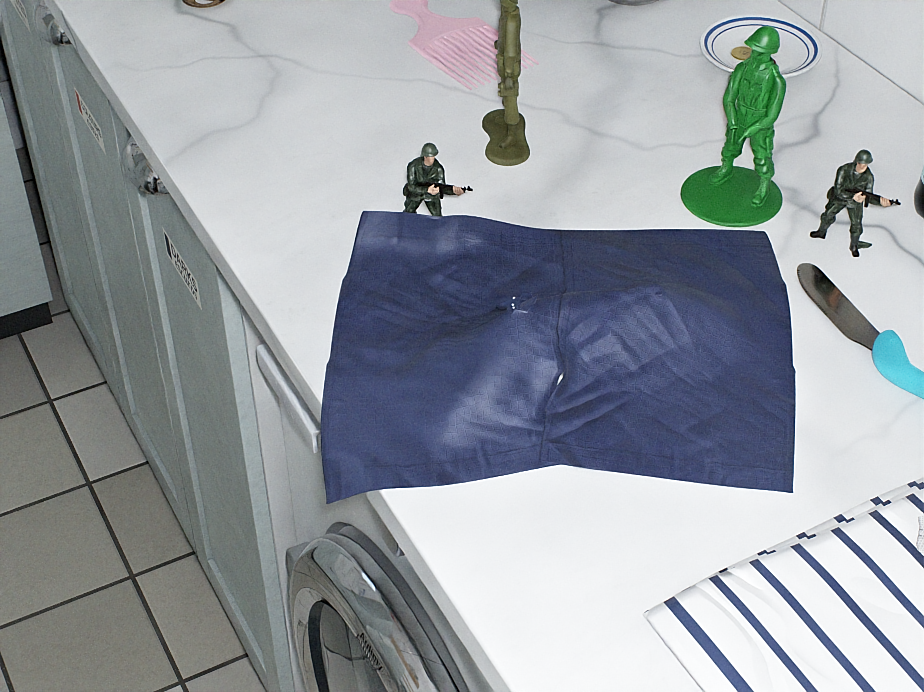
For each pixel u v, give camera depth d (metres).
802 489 0.967
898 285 1.120
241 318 1.345
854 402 1.027
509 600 0.902
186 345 1.584
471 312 1.097
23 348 2.430
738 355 1.058
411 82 1.337
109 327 2.005
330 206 1.200
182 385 1.686
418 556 0.937
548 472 0.980
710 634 0.873
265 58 1.369
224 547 1.790
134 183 1.364
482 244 1.152
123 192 1.580
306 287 1.124
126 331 1.934
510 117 1.233
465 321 1.085
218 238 1.169
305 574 1.323
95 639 1.995
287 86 1.334
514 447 0.994
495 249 1.151
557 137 1.270
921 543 0.917
